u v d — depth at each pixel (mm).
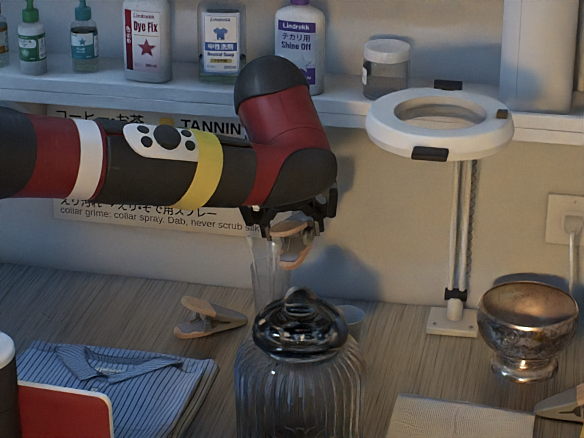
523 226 2183
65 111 2243
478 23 2076
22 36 2086
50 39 2204
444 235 2211
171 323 2183
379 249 2240
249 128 1717
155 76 2080
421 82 2107
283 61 1733
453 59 2103
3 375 1298
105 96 2035
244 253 2284
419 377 2049
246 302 2251
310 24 2005
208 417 1941
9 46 2221
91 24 2183
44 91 2049
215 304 2179
